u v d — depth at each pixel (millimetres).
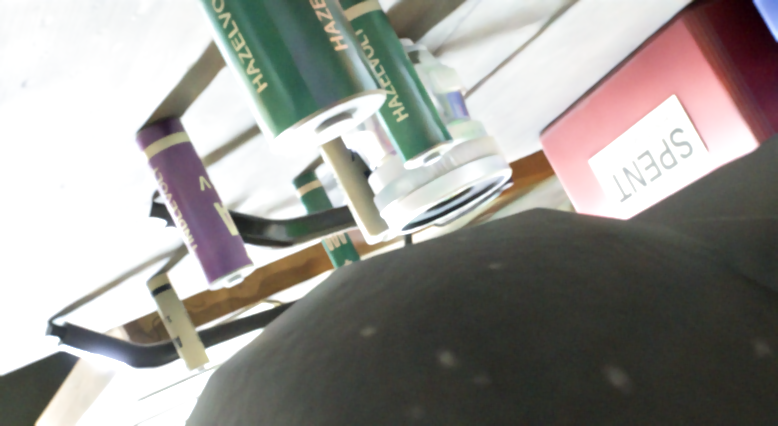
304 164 553
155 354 619
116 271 570
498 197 900
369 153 448
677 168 656
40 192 422
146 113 401
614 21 580
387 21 384
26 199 422
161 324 797
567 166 727
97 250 522
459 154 434
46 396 1535
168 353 622
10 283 506
